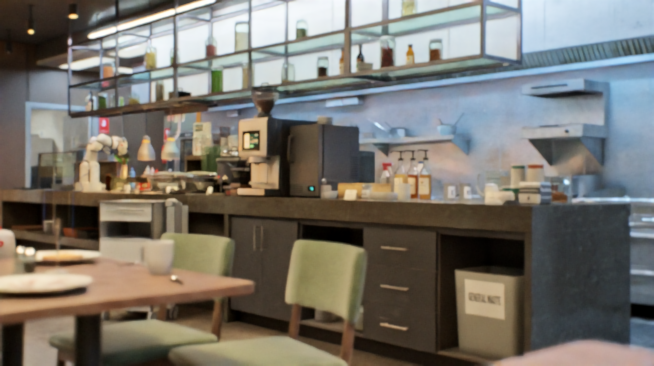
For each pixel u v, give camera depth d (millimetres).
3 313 1629
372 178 5707
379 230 4356
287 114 10009
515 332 3772
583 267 3926
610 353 1262
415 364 4234
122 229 5765
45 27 9724
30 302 1742
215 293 2000
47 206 8856
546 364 1179
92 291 1918
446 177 8043
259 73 7007
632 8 5343
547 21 5831
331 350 4566
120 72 11573
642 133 6496
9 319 1637
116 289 1955
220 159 5870
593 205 3995
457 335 4163
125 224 5806
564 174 7029
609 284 4117
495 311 3846
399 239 4242
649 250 5653
